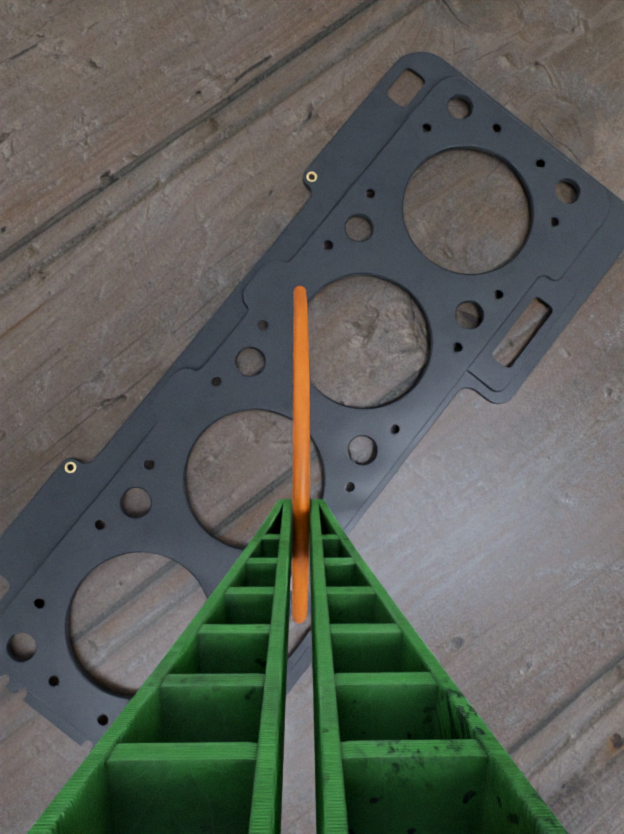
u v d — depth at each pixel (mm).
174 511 302
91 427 310
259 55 329
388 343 322
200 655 89
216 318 315
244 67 328
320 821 63
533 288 323
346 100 330
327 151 324
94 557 299
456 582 315
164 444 304
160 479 303
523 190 332
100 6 326
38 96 321
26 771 297
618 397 327
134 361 314
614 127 338
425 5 337
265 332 311
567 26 341
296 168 326
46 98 321
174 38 327
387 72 330
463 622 314
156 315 316
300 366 156
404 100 332
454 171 331
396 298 324
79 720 293
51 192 318
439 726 77
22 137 319
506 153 326
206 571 301
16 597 295
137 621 305
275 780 60
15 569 300
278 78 329
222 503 311
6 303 312
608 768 312
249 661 90
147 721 72
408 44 335
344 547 123
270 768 61
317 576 108
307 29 332
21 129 319
